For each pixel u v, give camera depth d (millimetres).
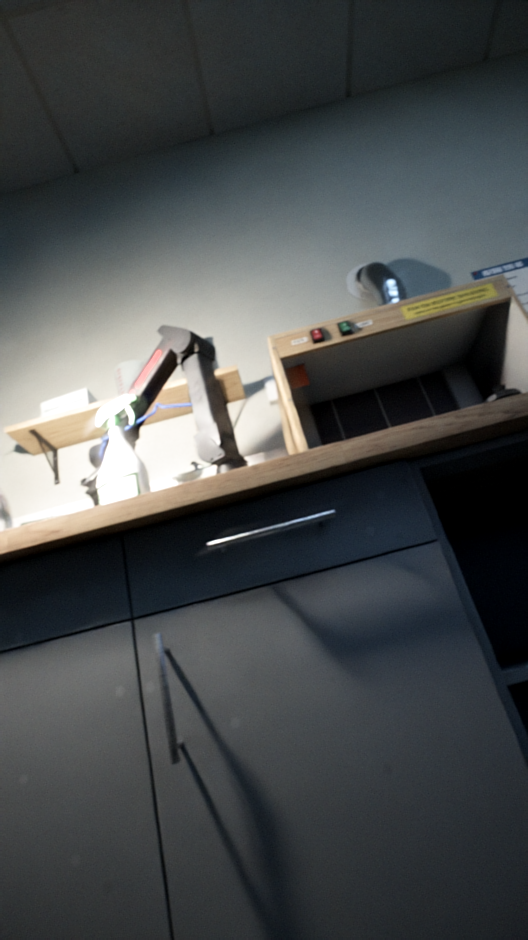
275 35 1907
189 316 1780
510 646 1204
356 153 2018
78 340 1803
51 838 684
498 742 662
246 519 837
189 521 848
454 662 709
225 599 787
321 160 2028
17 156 2089
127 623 792
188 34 1841
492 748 660
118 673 762
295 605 770
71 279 1935
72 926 641
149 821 678
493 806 635
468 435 824
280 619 764
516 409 811
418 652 720
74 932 638
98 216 2065
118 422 1030
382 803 652
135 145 2159
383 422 1324
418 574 764
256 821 662
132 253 1949
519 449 885
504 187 1840
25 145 2058
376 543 792
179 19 1797
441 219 1815
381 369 1286
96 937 633
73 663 777
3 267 2015
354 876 624
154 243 1956
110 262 1945
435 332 1191
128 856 664
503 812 631
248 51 1935
